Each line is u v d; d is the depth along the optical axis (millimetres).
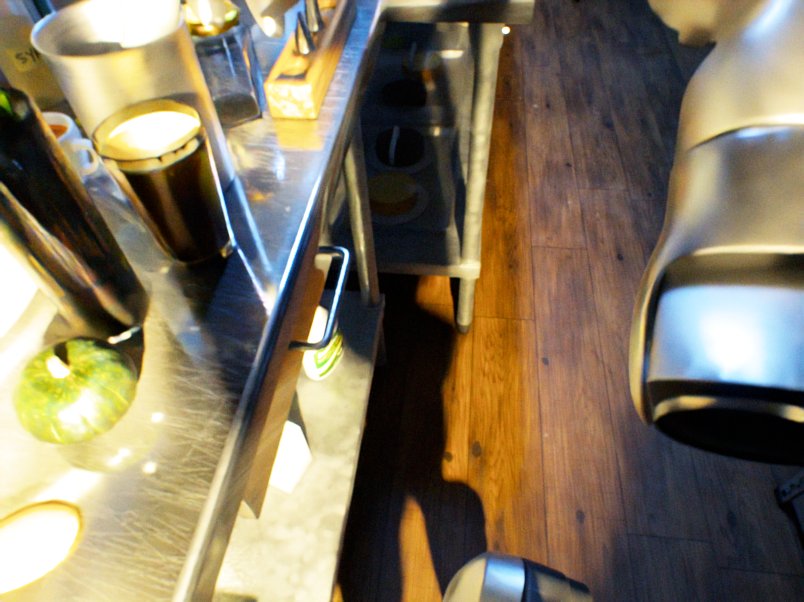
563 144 2120
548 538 1186
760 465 1276
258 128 587
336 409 1067
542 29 2760
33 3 751
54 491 335
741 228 176
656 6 255
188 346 403
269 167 541
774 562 1141
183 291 438
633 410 1377
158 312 425
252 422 373
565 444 1324
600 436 1335
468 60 1957
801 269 174
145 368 391
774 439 172
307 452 968
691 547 1165
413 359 1497
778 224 170
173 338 408
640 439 1327
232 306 426
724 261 189
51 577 303
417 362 1490
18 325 420
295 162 545
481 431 1353
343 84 642
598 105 2292
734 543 1168
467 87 1837
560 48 2625
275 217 493
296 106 583
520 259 1729
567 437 1336
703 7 235
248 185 524
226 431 357
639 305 191
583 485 1258
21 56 580
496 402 1404
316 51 611
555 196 1922
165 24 404
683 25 251
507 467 1291
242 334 408
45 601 295
